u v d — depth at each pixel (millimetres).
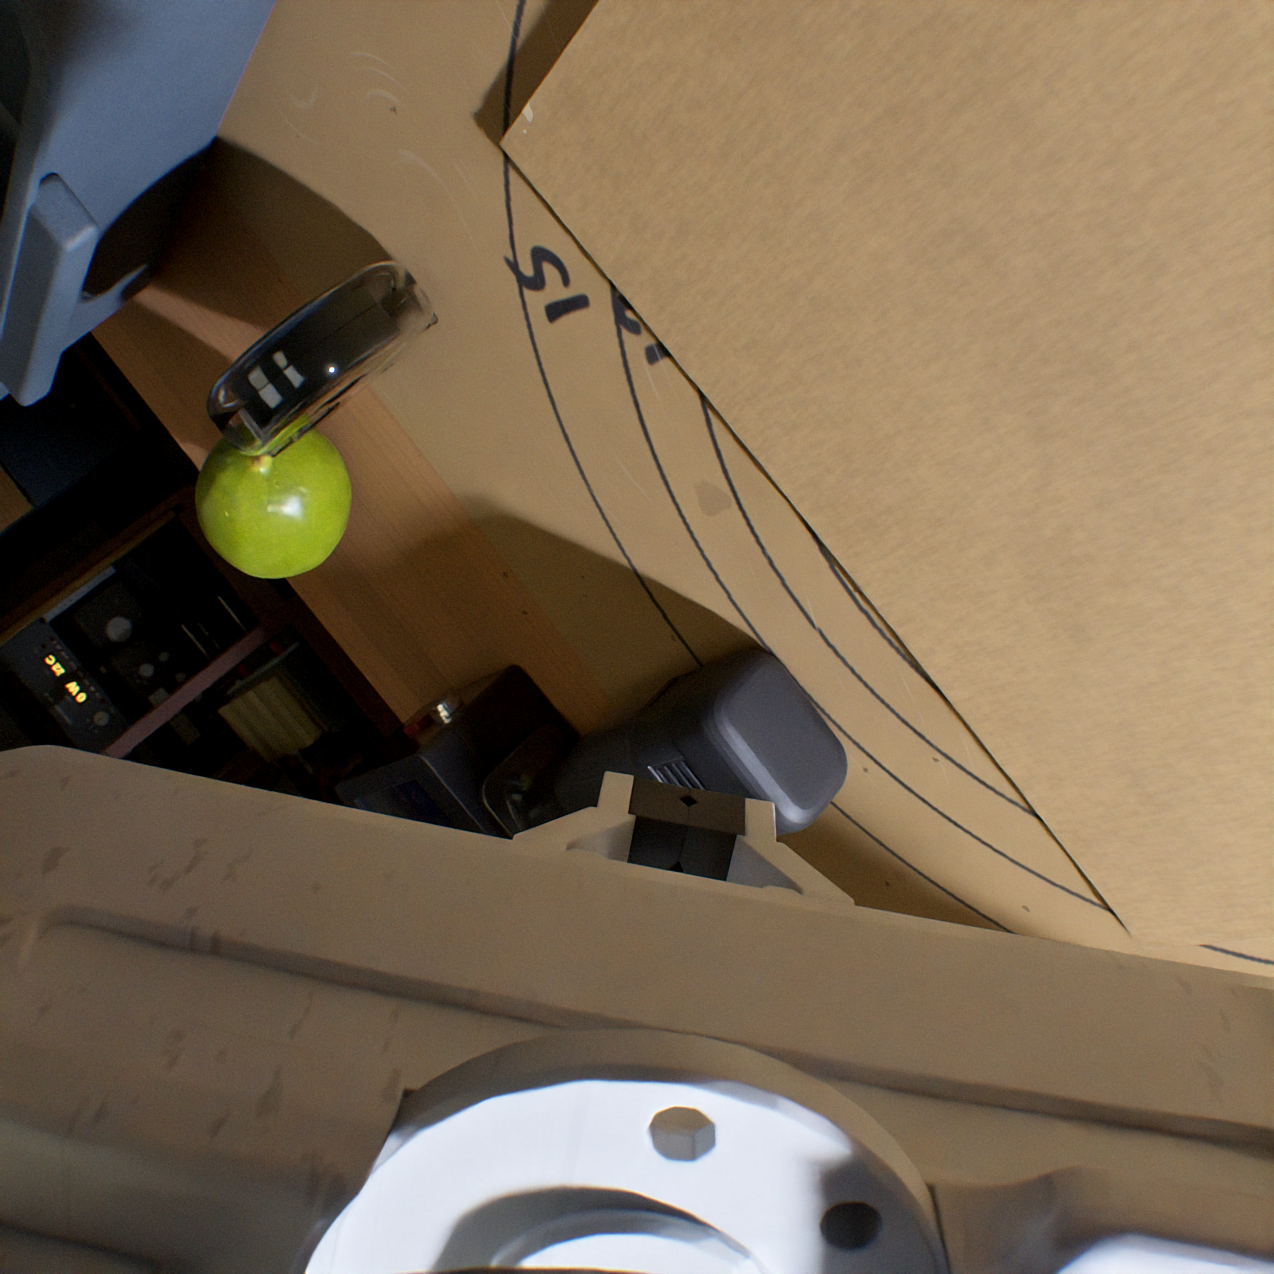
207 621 2884
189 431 645
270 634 1779
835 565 395
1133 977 176
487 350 442
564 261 390
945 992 166
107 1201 120
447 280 433
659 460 419
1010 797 408
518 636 551
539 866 178
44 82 312
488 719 551
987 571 350
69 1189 120
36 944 147
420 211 419
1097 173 261
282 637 1900
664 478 423
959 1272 121
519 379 441
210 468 518
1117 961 180
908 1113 147
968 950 176
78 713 2718
